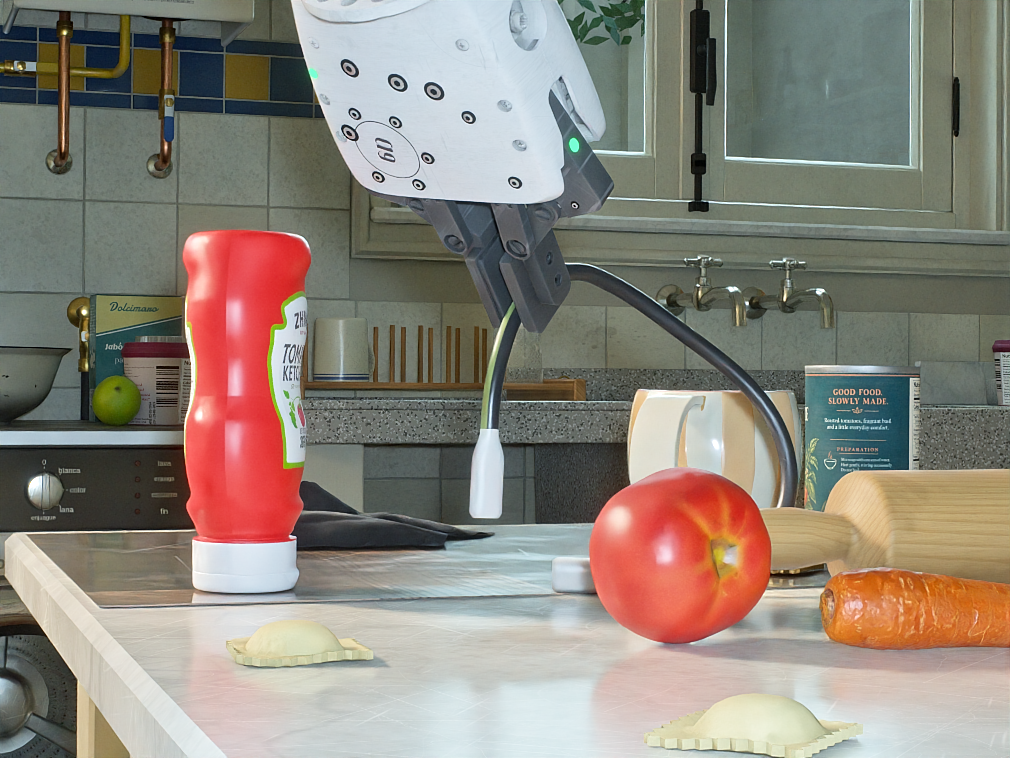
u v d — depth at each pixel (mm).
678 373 3365
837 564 822
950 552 801
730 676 604
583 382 2831
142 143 3106
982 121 3660
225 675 597
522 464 3309
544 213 745
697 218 3508
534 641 682
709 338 3420
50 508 2467
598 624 732
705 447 1016
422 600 809
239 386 800
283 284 813
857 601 651
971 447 2866
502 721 520
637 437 1004
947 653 659
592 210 737
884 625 652
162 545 1053
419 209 779
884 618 652
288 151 3182
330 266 3204
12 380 2539
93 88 3082
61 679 2883
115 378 2605
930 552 797
